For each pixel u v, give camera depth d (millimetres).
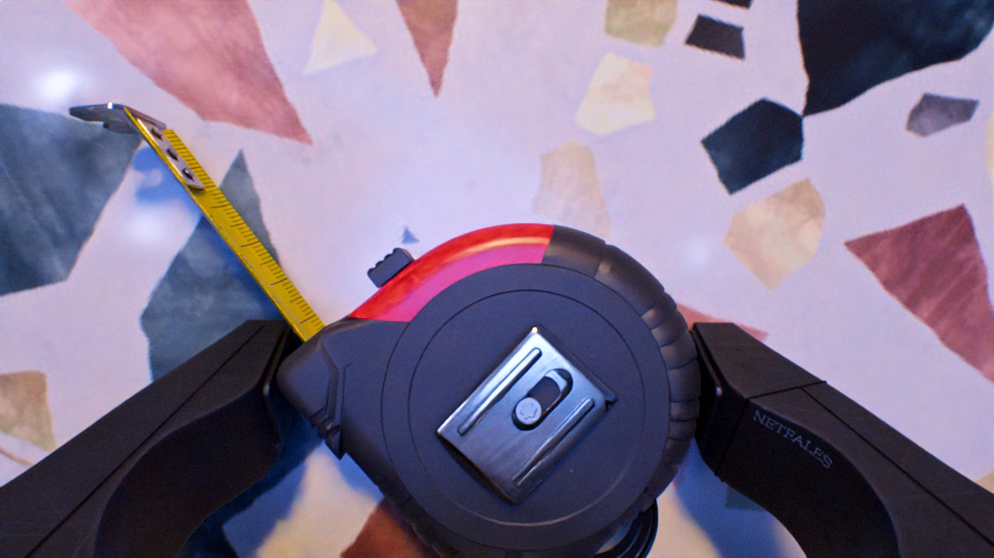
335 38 135
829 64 139
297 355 111
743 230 140
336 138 136
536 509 113
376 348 111
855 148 140
